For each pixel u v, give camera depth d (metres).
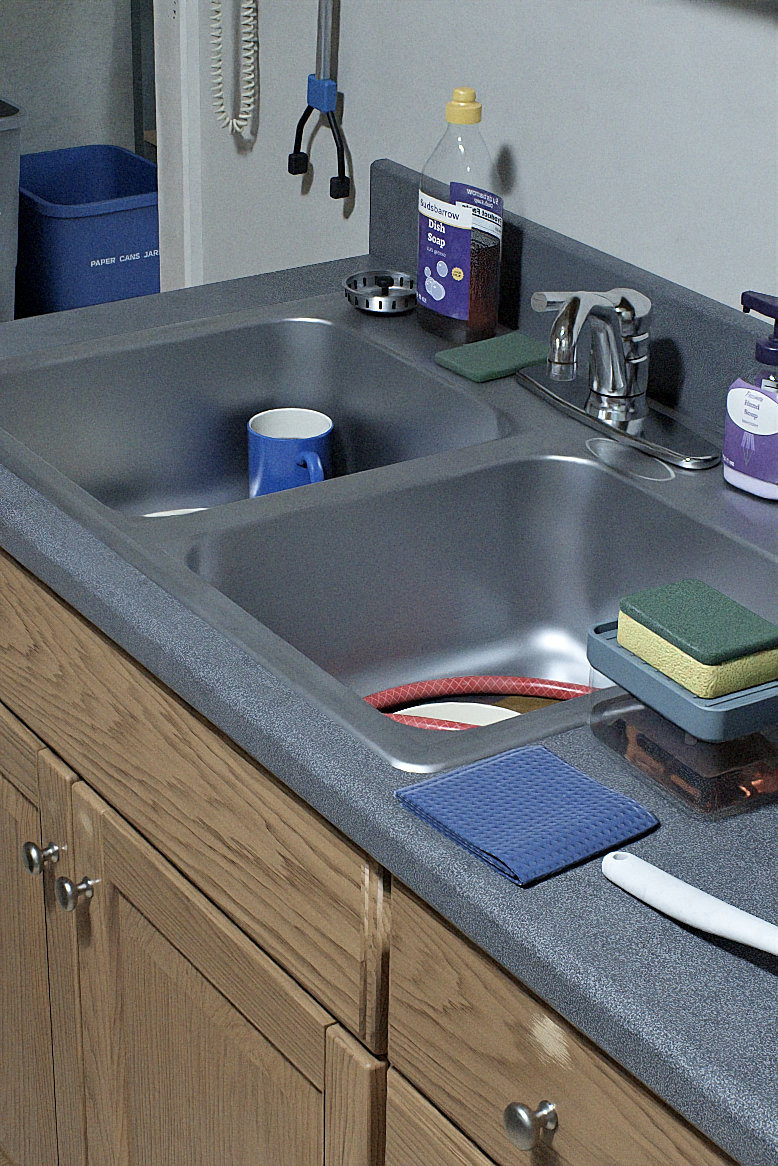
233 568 1.901
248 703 1.635
